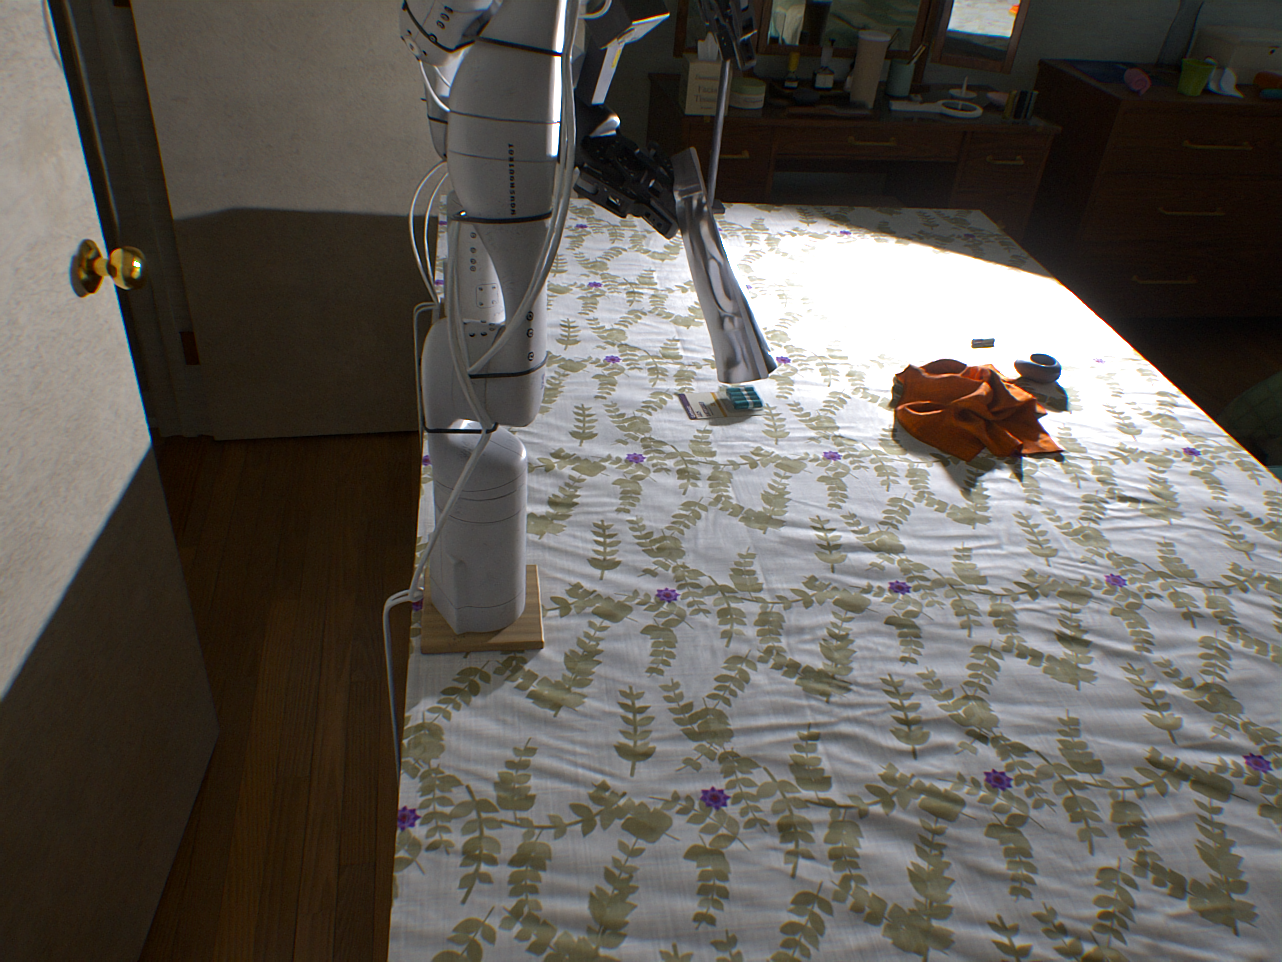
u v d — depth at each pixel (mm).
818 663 1081
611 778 937
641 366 1586
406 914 813
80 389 1229
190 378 2479
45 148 1128
